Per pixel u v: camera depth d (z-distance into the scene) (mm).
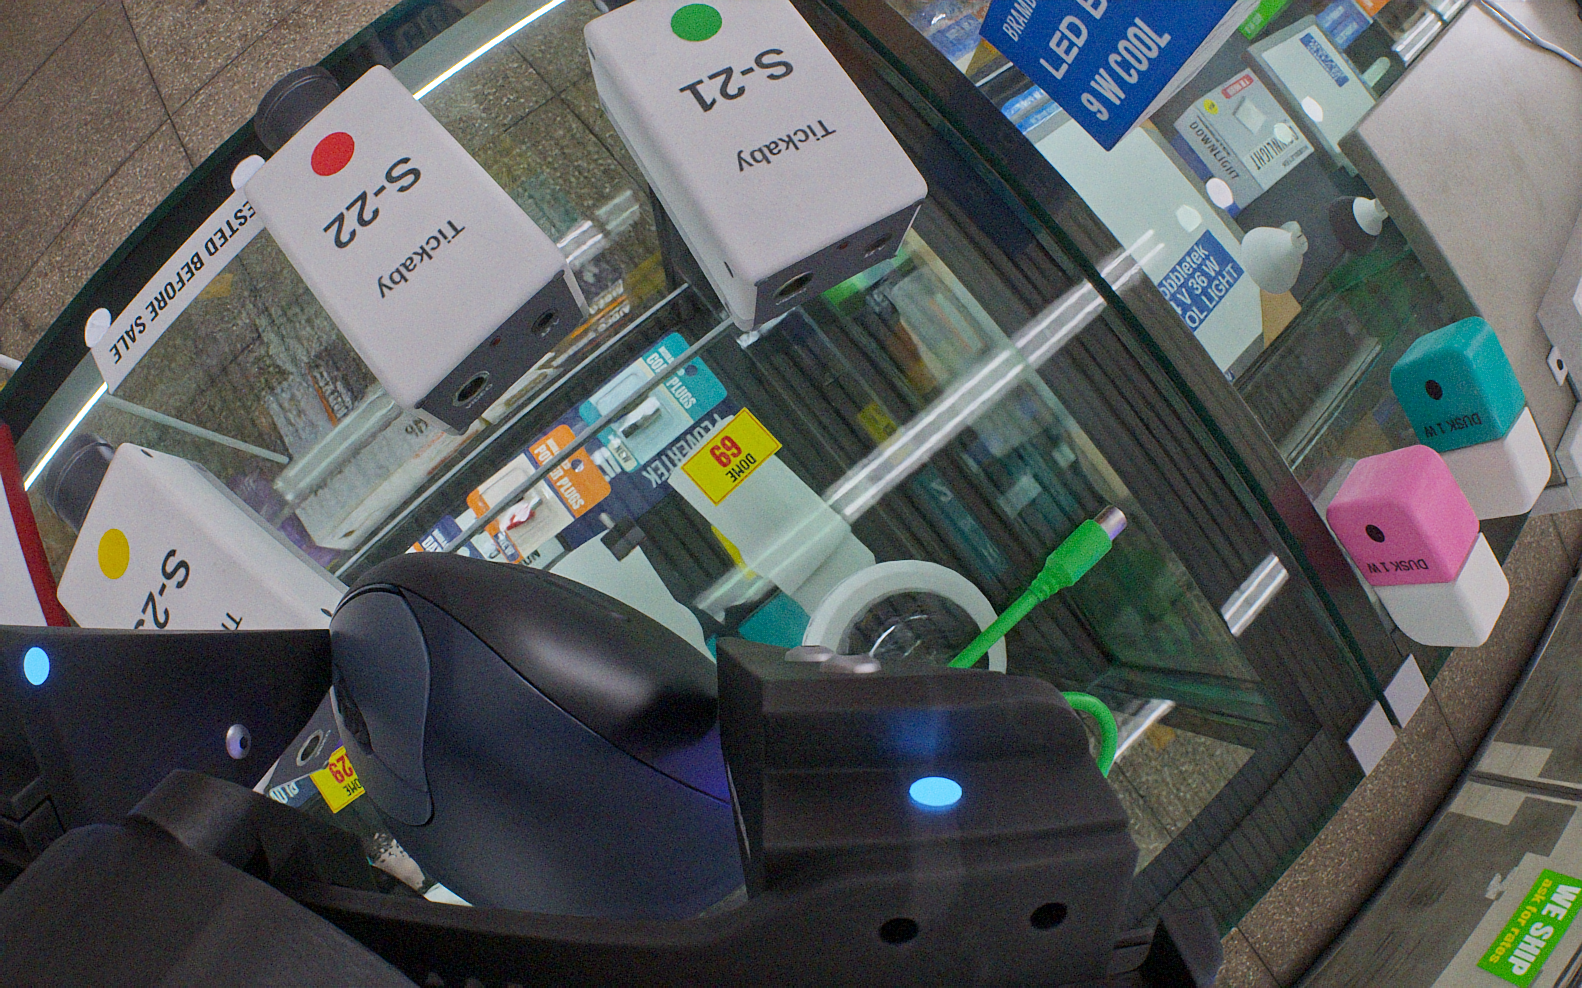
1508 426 239
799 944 59
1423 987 858
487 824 128
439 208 224
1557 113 308
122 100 1249
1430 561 235
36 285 1194
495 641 124
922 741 70
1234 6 195
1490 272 284
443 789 123
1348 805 1220
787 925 59
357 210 222
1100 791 65
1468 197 289
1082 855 58
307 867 65
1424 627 259
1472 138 295
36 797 71
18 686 72
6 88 1240
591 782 128
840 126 233
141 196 1228
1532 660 1264
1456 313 295
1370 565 270
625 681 133
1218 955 57
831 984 60
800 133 232
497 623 125
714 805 141
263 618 207
